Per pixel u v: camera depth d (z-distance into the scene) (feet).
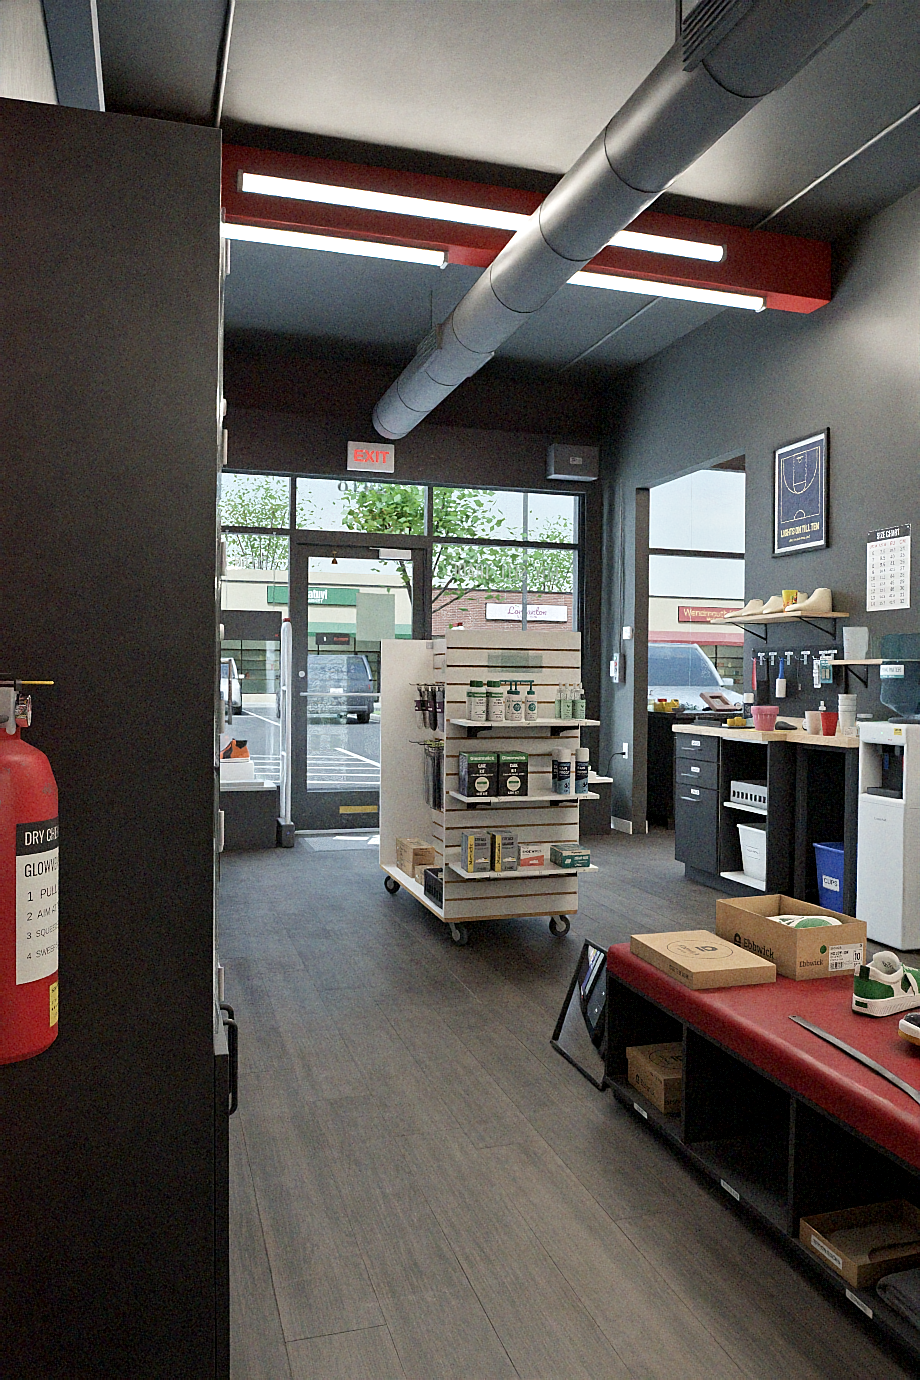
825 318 17.339
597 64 12.223
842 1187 6.366
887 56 11.908
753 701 18.330
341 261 18.280
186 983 3.758
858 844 14.593
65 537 3.613
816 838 16.525
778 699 18.551
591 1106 8.769
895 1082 5.737
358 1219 6.876
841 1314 5.826
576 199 11.774
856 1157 6.394
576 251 12.652
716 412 20.774
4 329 3.541
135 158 3.663
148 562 3.699
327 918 15.577
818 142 13.930
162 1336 3.744
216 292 3.757
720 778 17.644
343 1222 6.834
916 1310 5.386
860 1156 6.403
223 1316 3.817
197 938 3.768
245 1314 5.802
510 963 13.210
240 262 18.339
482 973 12.749
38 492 3.583
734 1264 6.354
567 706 13.464
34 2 8.189
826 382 17.322
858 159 14.364
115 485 3.661
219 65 12.295
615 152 10.731
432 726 16.800
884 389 15.916
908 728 13.670
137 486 3.684
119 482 3.665
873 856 14.277
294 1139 8.077
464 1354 5.475
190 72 12.440
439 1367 5.366
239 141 14.106
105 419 3.647
